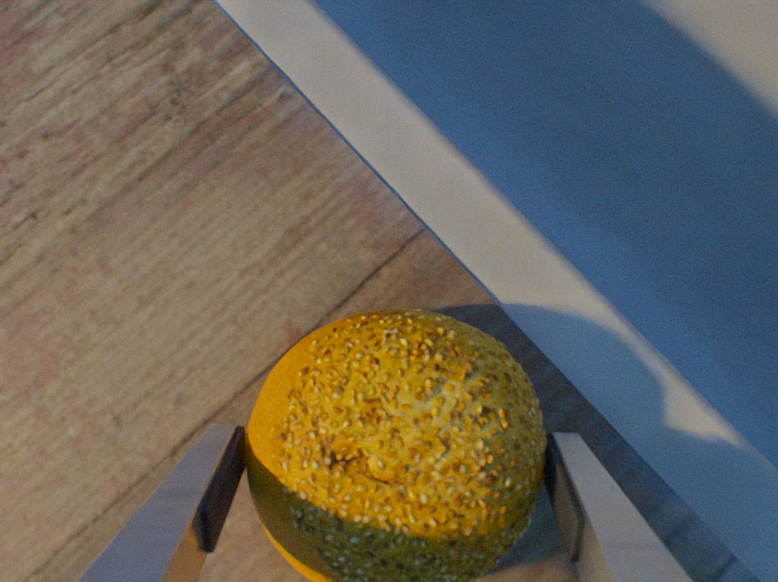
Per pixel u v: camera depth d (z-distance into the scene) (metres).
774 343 0.536
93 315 0.183
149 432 0.176
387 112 0.194
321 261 0.184
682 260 0.565
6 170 0.193
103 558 0.117
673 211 0.521
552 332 0.179
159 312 0.183
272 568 0.169
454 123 0.766
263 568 0.169
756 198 0.433
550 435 0.161
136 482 0.174
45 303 0.185
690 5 0.358
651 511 0.168
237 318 0.182
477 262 0.184
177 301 0.183
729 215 0.468
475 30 0.579
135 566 0.115
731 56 0.362
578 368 0.177
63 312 0.184
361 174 0.189
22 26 0.202
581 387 0.176
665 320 0.678
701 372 0.693
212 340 0.181
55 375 0.180
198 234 0.187
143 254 0.187
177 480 0.140
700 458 0.172
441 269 0.183
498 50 0.567
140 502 0.173
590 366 0.177
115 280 0.185
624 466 0.171
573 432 0.173
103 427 0.177
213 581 0.168
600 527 0.128
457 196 0.188
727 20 0.346
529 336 0.179
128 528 0.125
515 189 0.754
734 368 0.623
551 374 0.176
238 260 0.185
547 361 0.177
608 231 0.636
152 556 0.118
